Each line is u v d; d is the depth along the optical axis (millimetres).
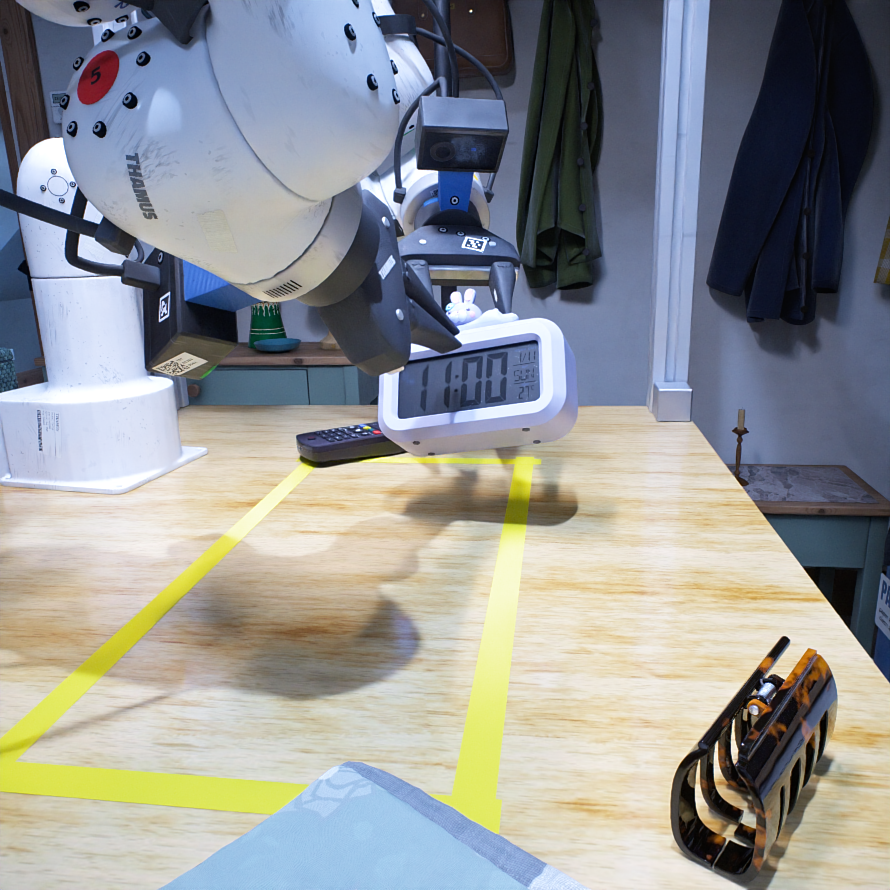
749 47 1833
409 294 431
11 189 5068
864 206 1888
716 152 1905
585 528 519
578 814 264
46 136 2132
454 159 586
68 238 358
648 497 576
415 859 224
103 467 631
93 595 440
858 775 278
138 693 342
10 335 5915
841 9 1701
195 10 239
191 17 240
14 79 2099
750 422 2071
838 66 1744
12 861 250
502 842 234
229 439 783
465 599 422
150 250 870
